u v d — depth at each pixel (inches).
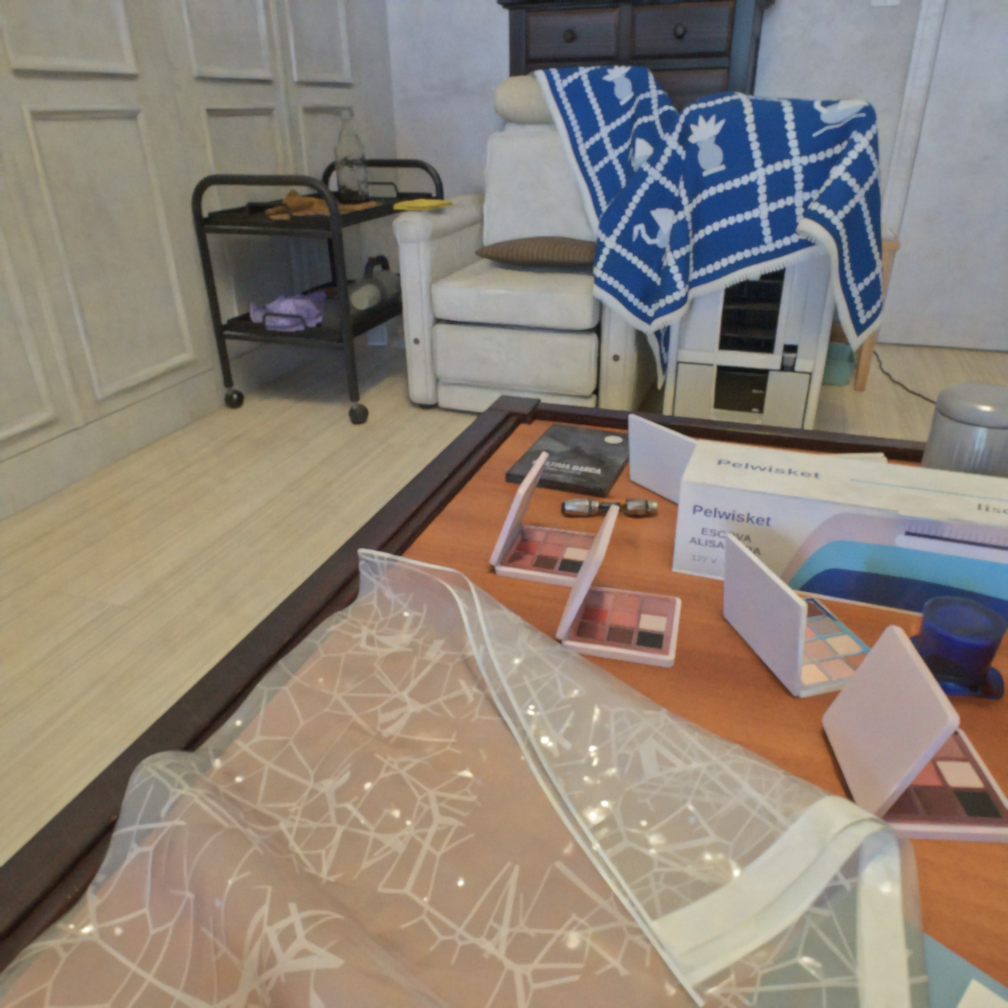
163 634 49.72
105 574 56.31
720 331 68.45
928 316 102.99
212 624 50.61
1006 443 31.18
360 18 103.01
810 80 96.05
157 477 71.18
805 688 25.41
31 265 63.05
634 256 69.14
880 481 30.05
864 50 92.97
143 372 75.68
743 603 27.45
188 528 62.35
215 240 82.93
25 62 59.83
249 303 89.66
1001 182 94.12
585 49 88.53
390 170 116.11
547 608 30.15
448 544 34.68
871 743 21.16
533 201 85.68
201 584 54.92
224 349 83.79
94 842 20.08
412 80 111.95
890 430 78.61
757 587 26.13
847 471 30.90
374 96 108.99
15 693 44.87
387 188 116.01
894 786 19.76
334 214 72.46
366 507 65.17
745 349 69.80
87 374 69.81
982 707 24.90
